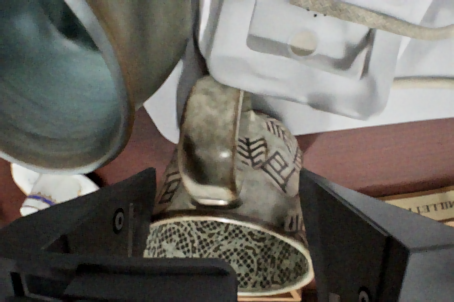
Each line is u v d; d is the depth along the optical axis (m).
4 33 0.112
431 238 0.062
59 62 0.136
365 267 0.075
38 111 0.115
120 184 0.103
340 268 0.090
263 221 0.115
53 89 0.128
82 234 0.071
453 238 0.061
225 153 0.097
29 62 0.124
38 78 0.125
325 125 0.175
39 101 0.119
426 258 0.059
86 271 0.053
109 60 0.064
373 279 0.071
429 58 0.134
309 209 0.119
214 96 0.103
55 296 0.054
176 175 0.140
